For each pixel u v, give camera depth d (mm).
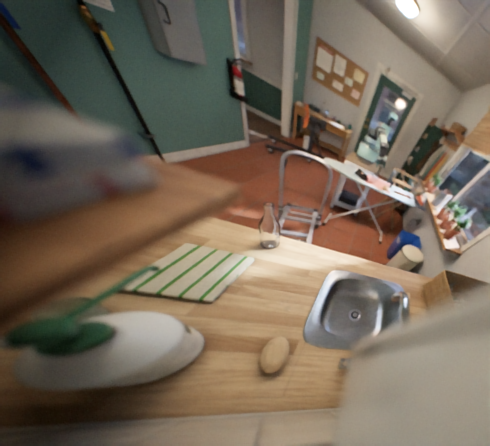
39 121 94
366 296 864
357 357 158
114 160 113
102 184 110
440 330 83
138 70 1247
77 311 205
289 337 497
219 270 519
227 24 1643
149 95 1358
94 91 1112
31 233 88
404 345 101
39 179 91
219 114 1959
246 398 382
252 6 2577
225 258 551
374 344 138
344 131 3444
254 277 569
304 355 484
